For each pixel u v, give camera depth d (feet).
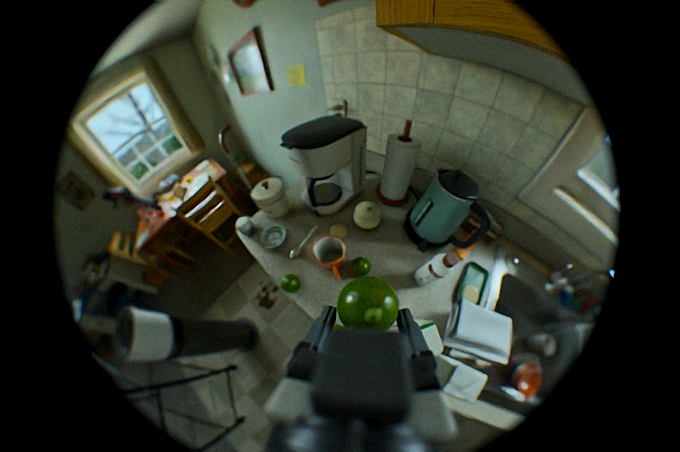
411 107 1.240
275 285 4.058
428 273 0.984
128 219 3.098
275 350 2.887
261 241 1.545
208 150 5.008
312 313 1.128
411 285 1.186
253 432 1.294
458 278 1.138
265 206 1.572
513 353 0.778
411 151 1.196
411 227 1.459
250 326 3.229
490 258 1.177
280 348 2.926
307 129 1.168
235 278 4.228
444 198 0.980
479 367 0.823
